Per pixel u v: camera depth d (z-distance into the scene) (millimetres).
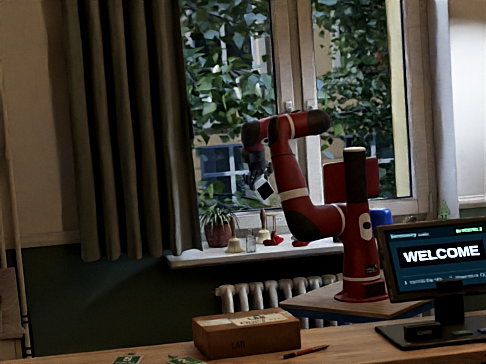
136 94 4861
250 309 5149
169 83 4767
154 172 4797
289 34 5270
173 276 5067
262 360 2563
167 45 4836
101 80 4721
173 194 4795
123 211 4945
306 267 5172
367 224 4513
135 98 4876
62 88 4878
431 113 5441
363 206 4511
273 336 2613
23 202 4908
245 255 4969
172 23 4857
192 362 2568
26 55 4834
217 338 2581
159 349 2700
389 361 2508
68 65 4707
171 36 4859
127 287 5036
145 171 4803
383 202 5435
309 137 5325
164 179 4942
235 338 2591
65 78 4875
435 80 5375
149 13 4849
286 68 5265
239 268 5117
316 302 4549
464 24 5164
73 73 4704
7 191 4890
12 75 4834
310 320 5162
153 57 4873
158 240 4839
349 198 4516
